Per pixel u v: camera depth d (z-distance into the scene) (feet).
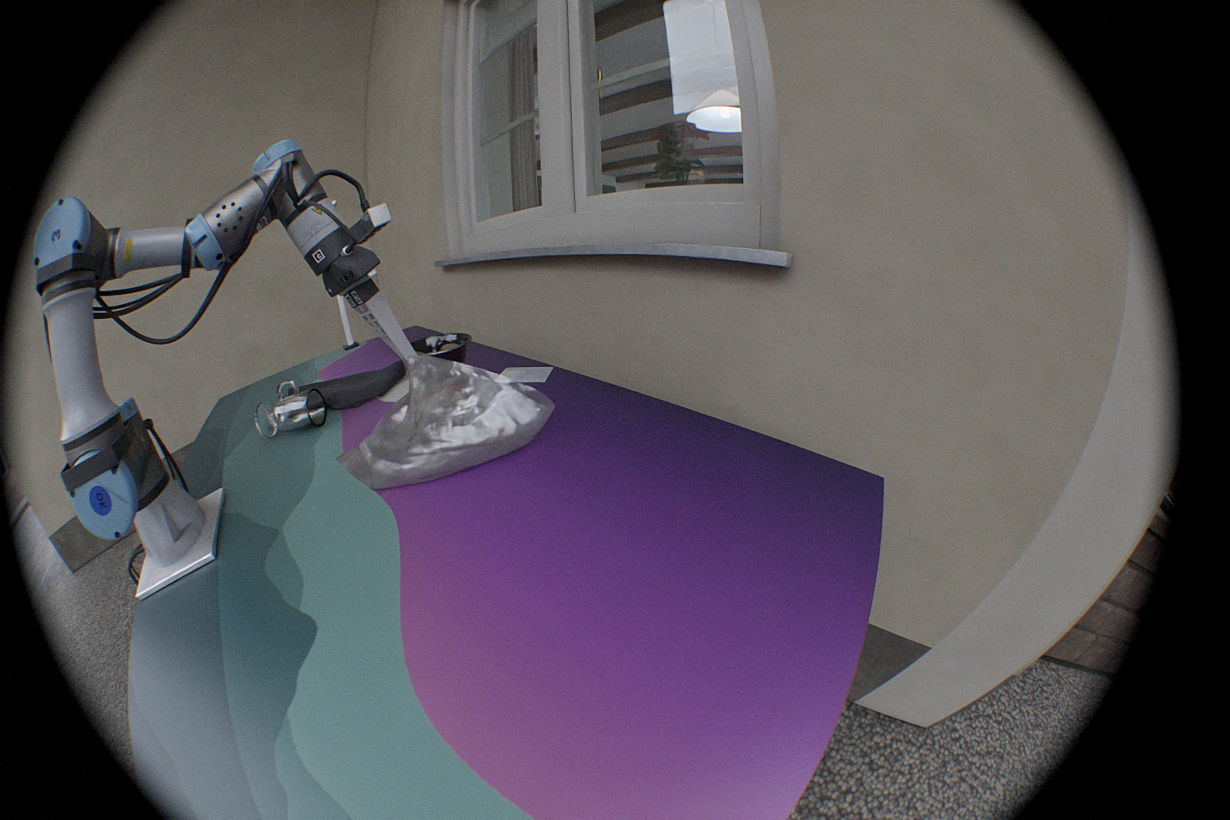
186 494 0.730
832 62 0.648
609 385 2.011
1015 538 0.642
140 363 2.343
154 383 2.714
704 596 0.766
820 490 1.071
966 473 0.882
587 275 2.162
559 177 2.246
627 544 0.953
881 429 1.197
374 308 1.082
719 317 1.640
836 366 1.286
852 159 0.856
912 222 0.793
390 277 5.418
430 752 0.392
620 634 0.690
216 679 0.310
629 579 0.839
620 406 1.761
